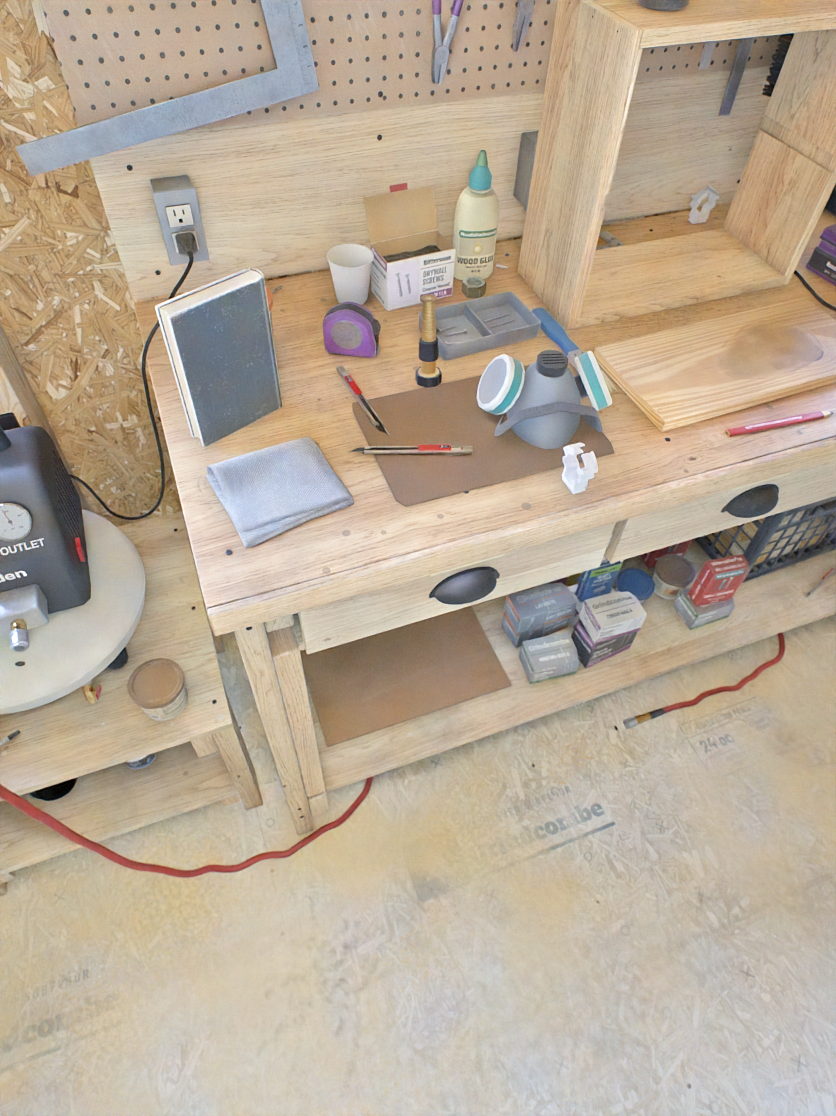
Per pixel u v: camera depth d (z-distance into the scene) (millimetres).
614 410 1024
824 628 1891
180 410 994
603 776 1618
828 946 1413
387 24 992
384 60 1024
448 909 1433
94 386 1420
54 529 1009
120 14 881
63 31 874
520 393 950
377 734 1461
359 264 1165
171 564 1429
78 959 1359
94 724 1211
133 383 1446
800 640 1865
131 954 1367
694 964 1387
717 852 1519
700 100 1254
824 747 1678
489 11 1025
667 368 1059
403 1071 1267
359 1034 1299
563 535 921
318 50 985
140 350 1398
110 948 1373
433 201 1145
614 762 1640
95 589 1154
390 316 1154
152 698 1171
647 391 1023
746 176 1253
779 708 1738
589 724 1697
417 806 1562
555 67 993
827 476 1115
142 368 1076
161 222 1035
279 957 1371
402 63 1035
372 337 1054
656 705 1734
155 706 1162
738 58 1173
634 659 1592
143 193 1045
